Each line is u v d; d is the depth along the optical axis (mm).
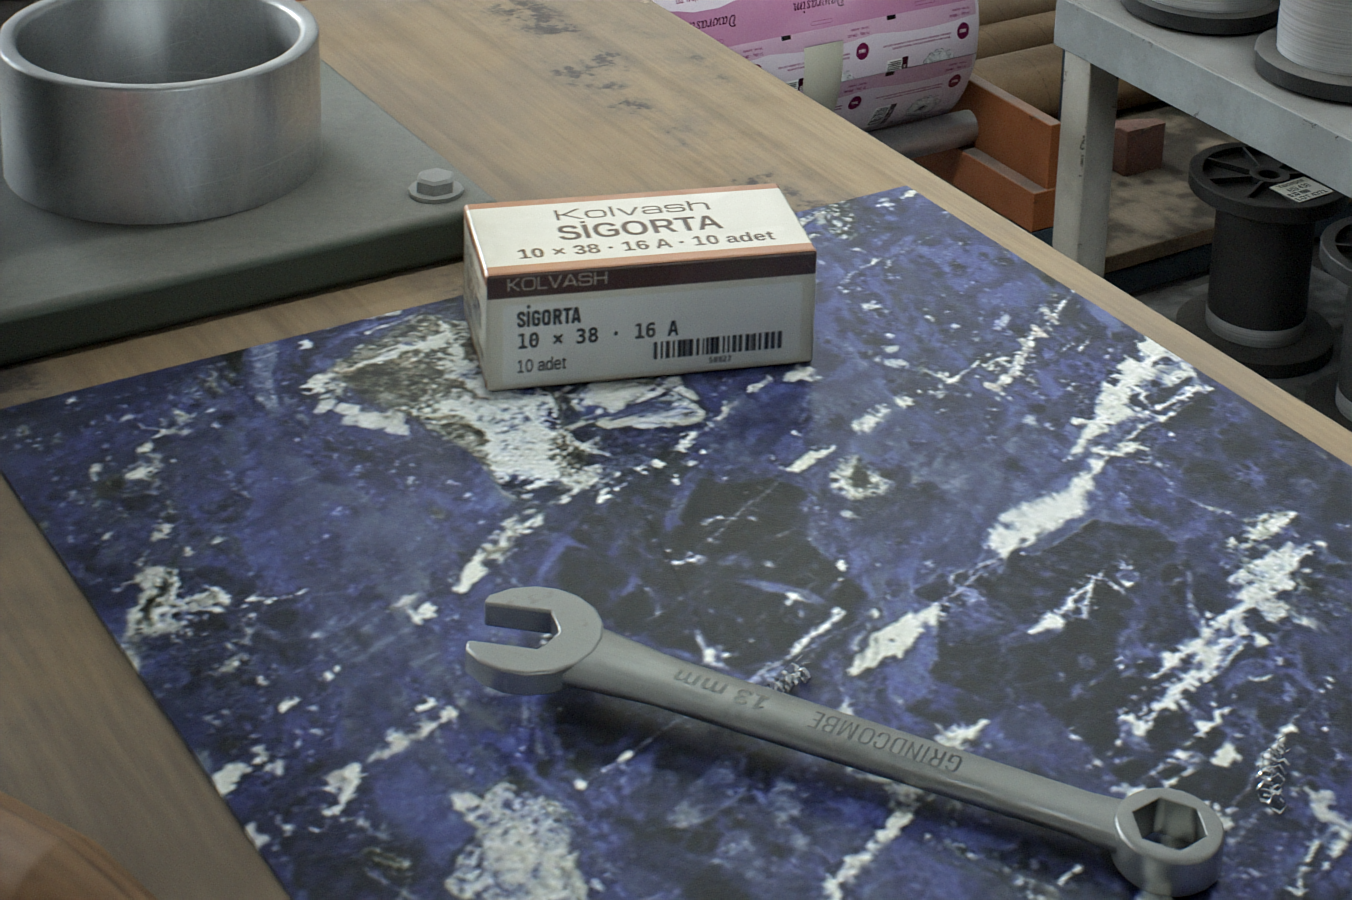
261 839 483
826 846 492
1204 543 606
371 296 702
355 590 564
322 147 757
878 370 678
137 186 696
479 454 623
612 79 866
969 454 639
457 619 556
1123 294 734
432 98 839
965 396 667
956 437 646
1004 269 742
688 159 806
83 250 682
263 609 555
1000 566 590
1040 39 3062
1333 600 586
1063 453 642
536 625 540
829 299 716
